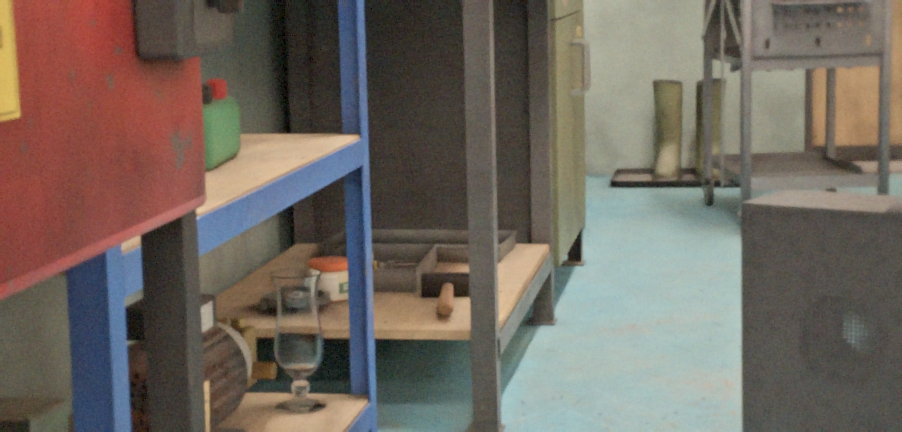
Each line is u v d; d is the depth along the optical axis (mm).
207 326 2394
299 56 3892
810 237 2373
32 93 988
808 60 5028
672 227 5257
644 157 6549
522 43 3850
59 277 2694
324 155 2418
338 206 3978
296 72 3899
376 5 3892
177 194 1240
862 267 2335
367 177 2678
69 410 2737
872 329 2339
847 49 5015
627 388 3304
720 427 3019
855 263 2340
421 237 3880
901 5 6689
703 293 4217
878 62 5036
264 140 2607
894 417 2338
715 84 6261
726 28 5657
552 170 3888
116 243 1122
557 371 3452
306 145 2520
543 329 3847
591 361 3531
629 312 4011
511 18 3846
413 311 3146
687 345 3657
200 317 1326
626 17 6481
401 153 3934
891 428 2343
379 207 3962
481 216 2938
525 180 3896
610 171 6579
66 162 1037
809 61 5029
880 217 2310
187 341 1299
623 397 3237
